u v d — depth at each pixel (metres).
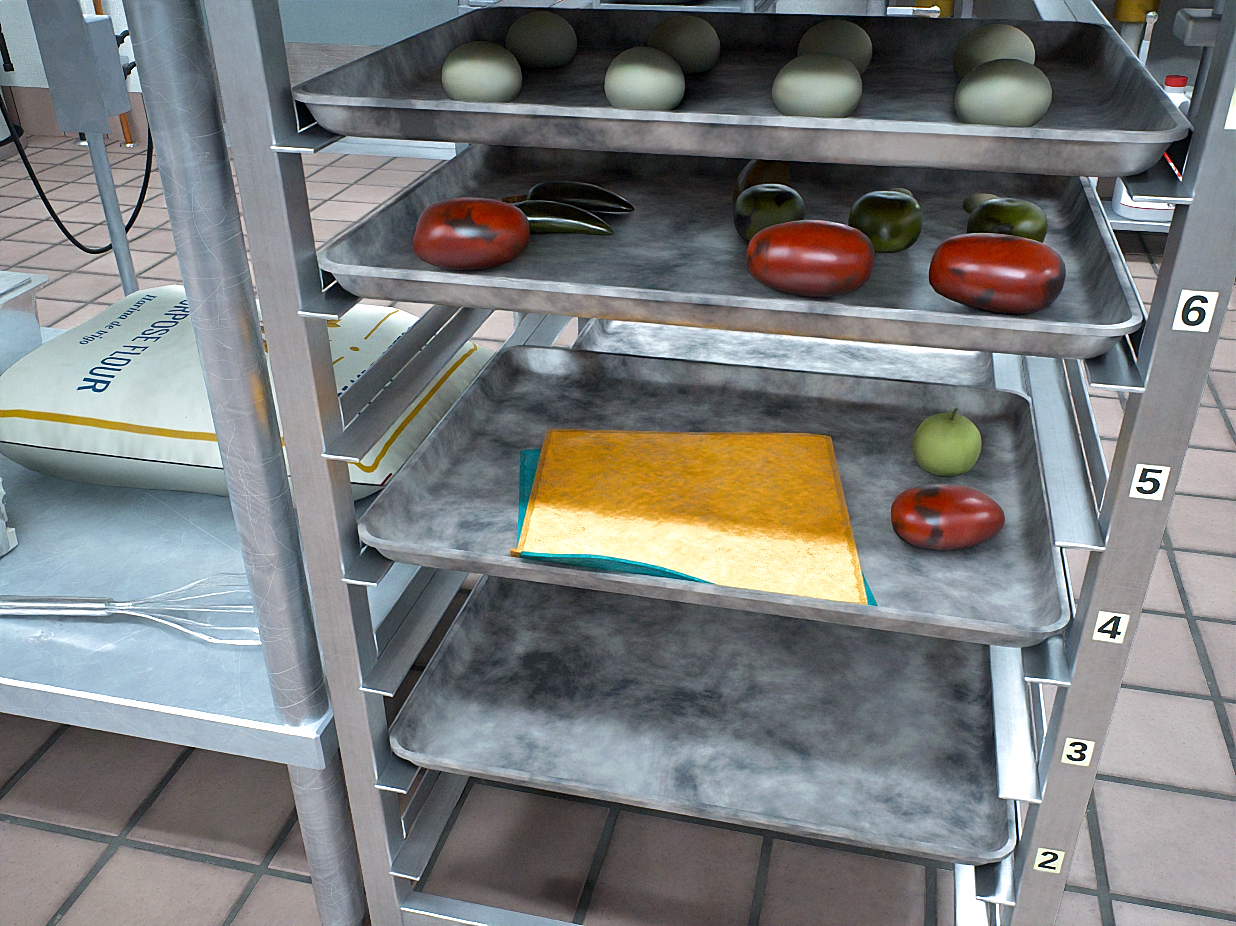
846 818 0.812
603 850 1.127
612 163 0.904
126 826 1.159
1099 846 1.126
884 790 0.835
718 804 0.824
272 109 0.604
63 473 1.200
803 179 0.871
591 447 0.891
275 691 0.866
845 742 0.878
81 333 1.242
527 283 0.621
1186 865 1.103
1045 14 0.974
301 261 0.652
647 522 0.795
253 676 0.931
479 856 1.119
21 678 0.931
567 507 0.814
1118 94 0.656
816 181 0.868
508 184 0.872
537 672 0.953
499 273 0.702
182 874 1.104
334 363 1.170
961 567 0.752
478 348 1.342
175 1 0.618
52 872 1.108
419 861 0.902
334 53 3.433
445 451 0.878
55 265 2.619
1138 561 0.610
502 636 0.995
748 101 0.685
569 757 0.867
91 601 0.979
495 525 0.802
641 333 1.336
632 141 0.577
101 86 1.398
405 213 0.761
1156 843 1.127
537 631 1.001
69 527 1.130
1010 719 0.764
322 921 1.003
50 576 1.057
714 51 0.745
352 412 0.739
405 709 0.880
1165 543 1.590
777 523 0.793
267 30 0.591
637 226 0.780
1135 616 0.627
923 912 1.058
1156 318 0.553
